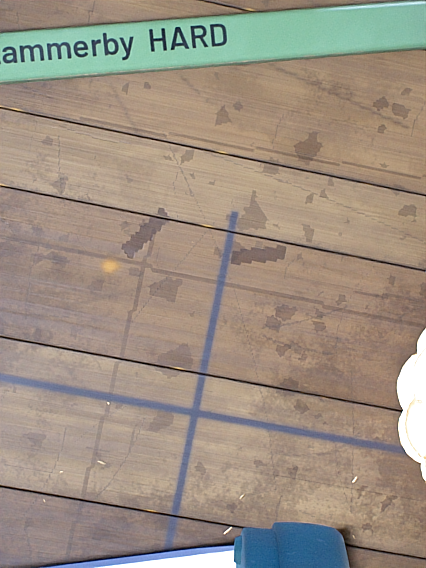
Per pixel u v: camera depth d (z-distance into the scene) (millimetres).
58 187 300
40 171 299
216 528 307
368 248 309
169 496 305
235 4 303
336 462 310
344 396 309
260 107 304
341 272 308
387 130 308
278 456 308
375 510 311
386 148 308
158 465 305
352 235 308
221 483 307
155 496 305
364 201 308
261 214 305
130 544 305
